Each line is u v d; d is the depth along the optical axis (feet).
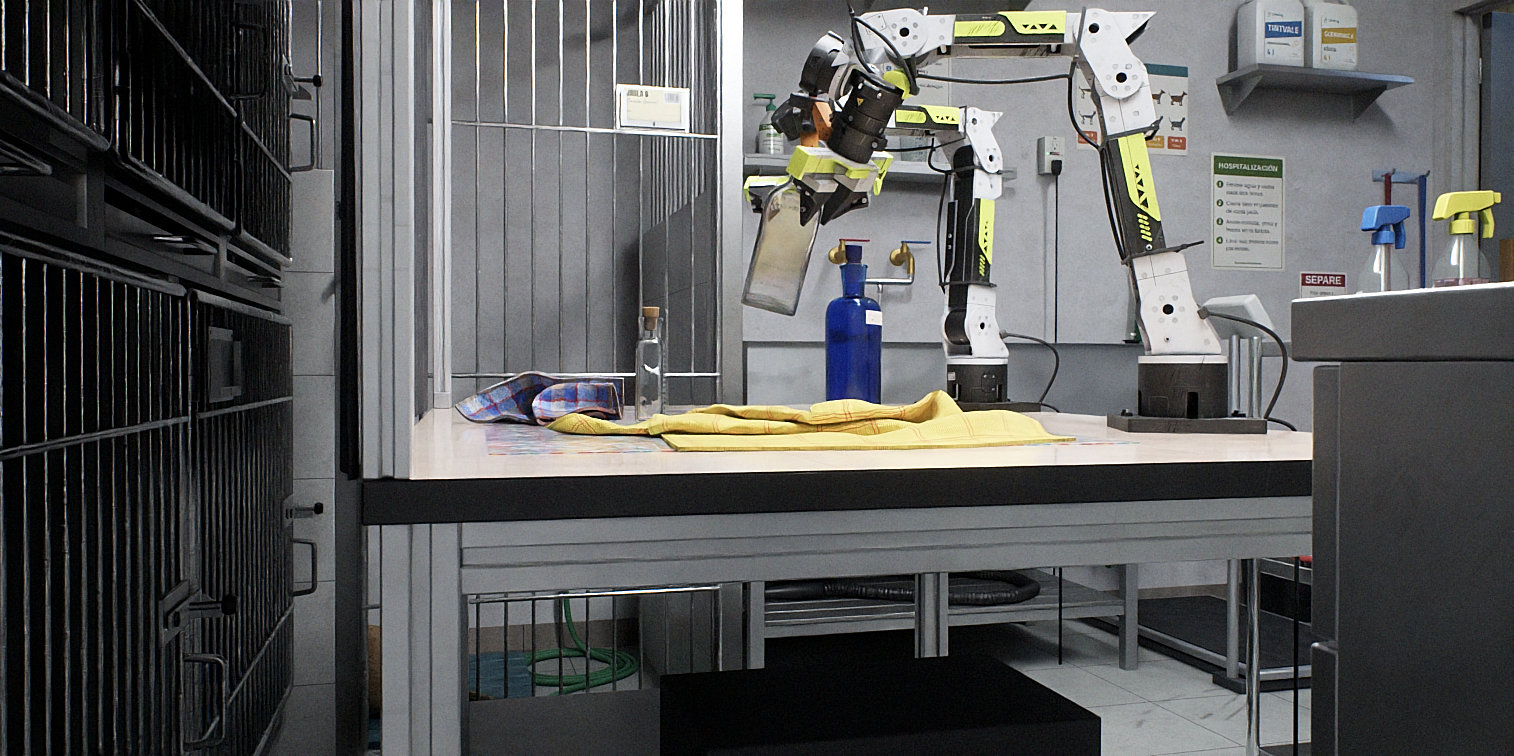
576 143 10.550
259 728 5.682
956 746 3.147
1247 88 12.183
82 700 2.964
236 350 4.769
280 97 6.441
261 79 4.912
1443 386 1.479
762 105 11.026
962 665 3.818
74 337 4.001
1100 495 2.666
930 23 4.208
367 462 2.258
